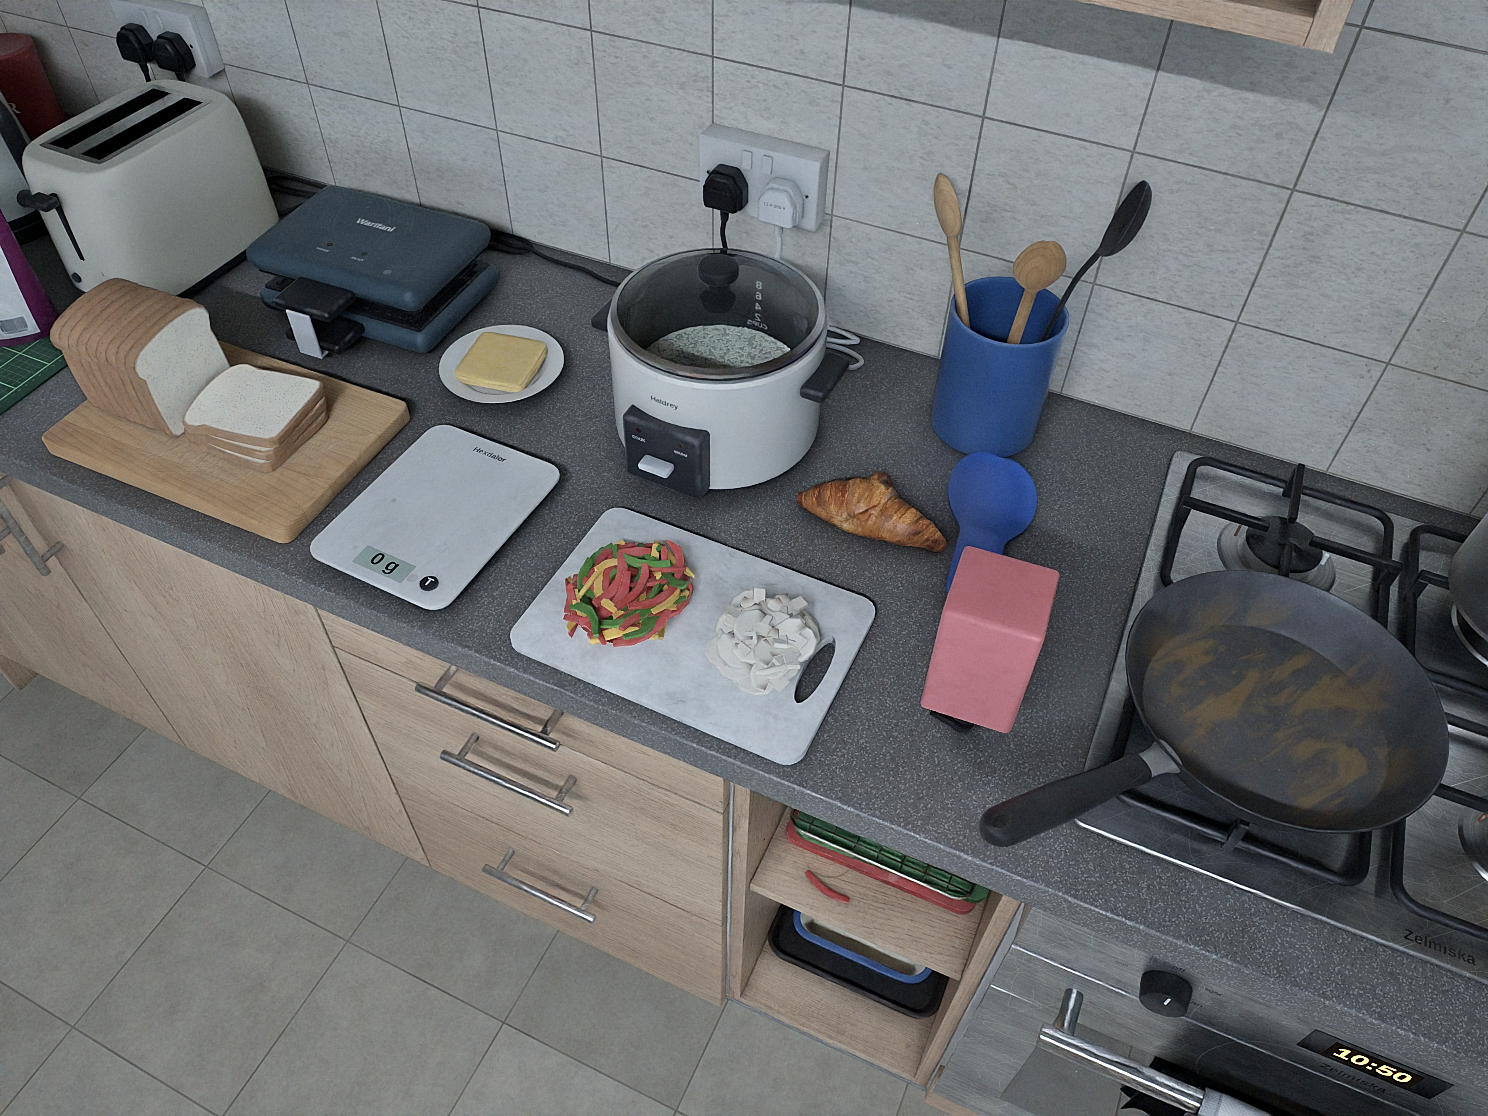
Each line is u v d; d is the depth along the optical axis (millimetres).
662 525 1100
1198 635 966
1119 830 888
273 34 1398
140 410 1134
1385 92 912
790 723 946
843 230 1241
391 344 1285
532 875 1482
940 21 1032
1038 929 941
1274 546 1069
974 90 1065
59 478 1144
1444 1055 784
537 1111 1573
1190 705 915
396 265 1244
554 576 1052
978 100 1070
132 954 1710
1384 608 1031
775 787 931
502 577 1064
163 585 1329
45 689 2044
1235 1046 938
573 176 1353
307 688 1358
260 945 1727
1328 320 1071
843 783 920
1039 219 1130
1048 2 979
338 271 1239
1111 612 1050
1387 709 905
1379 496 1167
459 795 1388
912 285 1253
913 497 1150
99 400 1158
